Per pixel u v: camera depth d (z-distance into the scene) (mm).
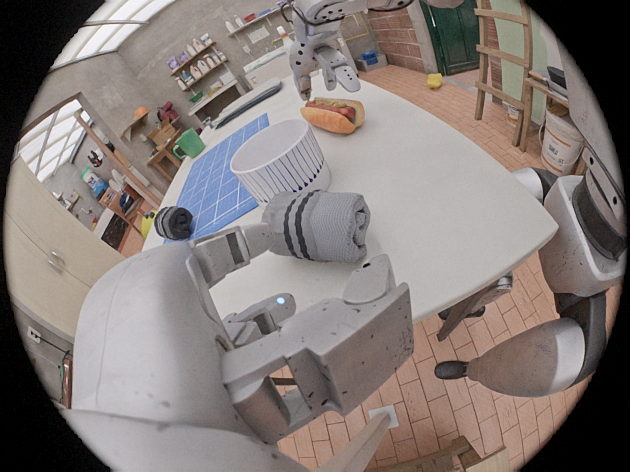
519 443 239
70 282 730
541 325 136
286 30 2383
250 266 243
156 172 2410
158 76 2346
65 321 589
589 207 75
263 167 203
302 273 208
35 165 1161
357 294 64
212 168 499
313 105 352
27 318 368
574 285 92
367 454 275
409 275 163
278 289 209
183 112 2999
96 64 1227
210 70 2488
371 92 395
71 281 740
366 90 412
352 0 126
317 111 325
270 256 239
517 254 125
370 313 52
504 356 183
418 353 698
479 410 445
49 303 511
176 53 2174
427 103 1621
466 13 1139
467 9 1088
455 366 573
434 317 750
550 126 591
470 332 645
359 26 2440
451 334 679
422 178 211
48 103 613
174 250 61
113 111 1702
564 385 65
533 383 106
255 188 228
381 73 2534
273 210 188
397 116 300
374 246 192
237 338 109
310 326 53
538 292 556
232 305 221
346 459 228
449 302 138
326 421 665
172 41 1982
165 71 2334
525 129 790
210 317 57
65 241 764
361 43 2691
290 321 58
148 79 2305
